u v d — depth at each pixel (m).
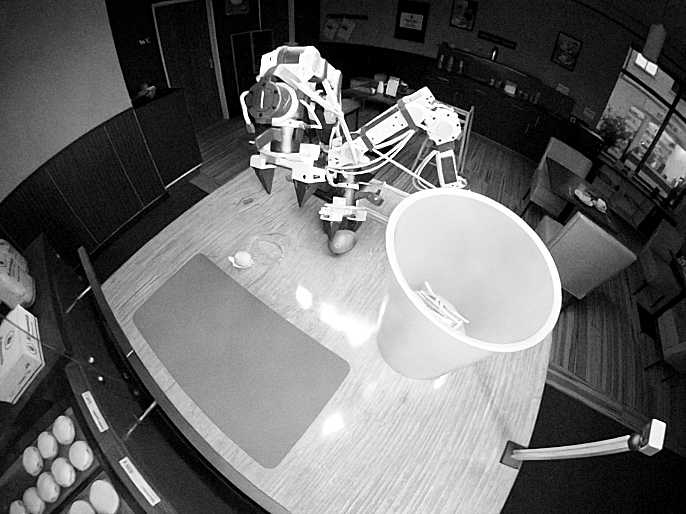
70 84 0.869
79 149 1.203
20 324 0.341
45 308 0.473
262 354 0.554
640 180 2.146
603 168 2.512
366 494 0.368
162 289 0.642
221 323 0.595
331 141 0.656
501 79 2.832
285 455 0.415
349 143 0.542
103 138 1.352
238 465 0.391
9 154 0.670
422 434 0.449
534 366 0.529
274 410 0.475
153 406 0.566
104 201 1.615
